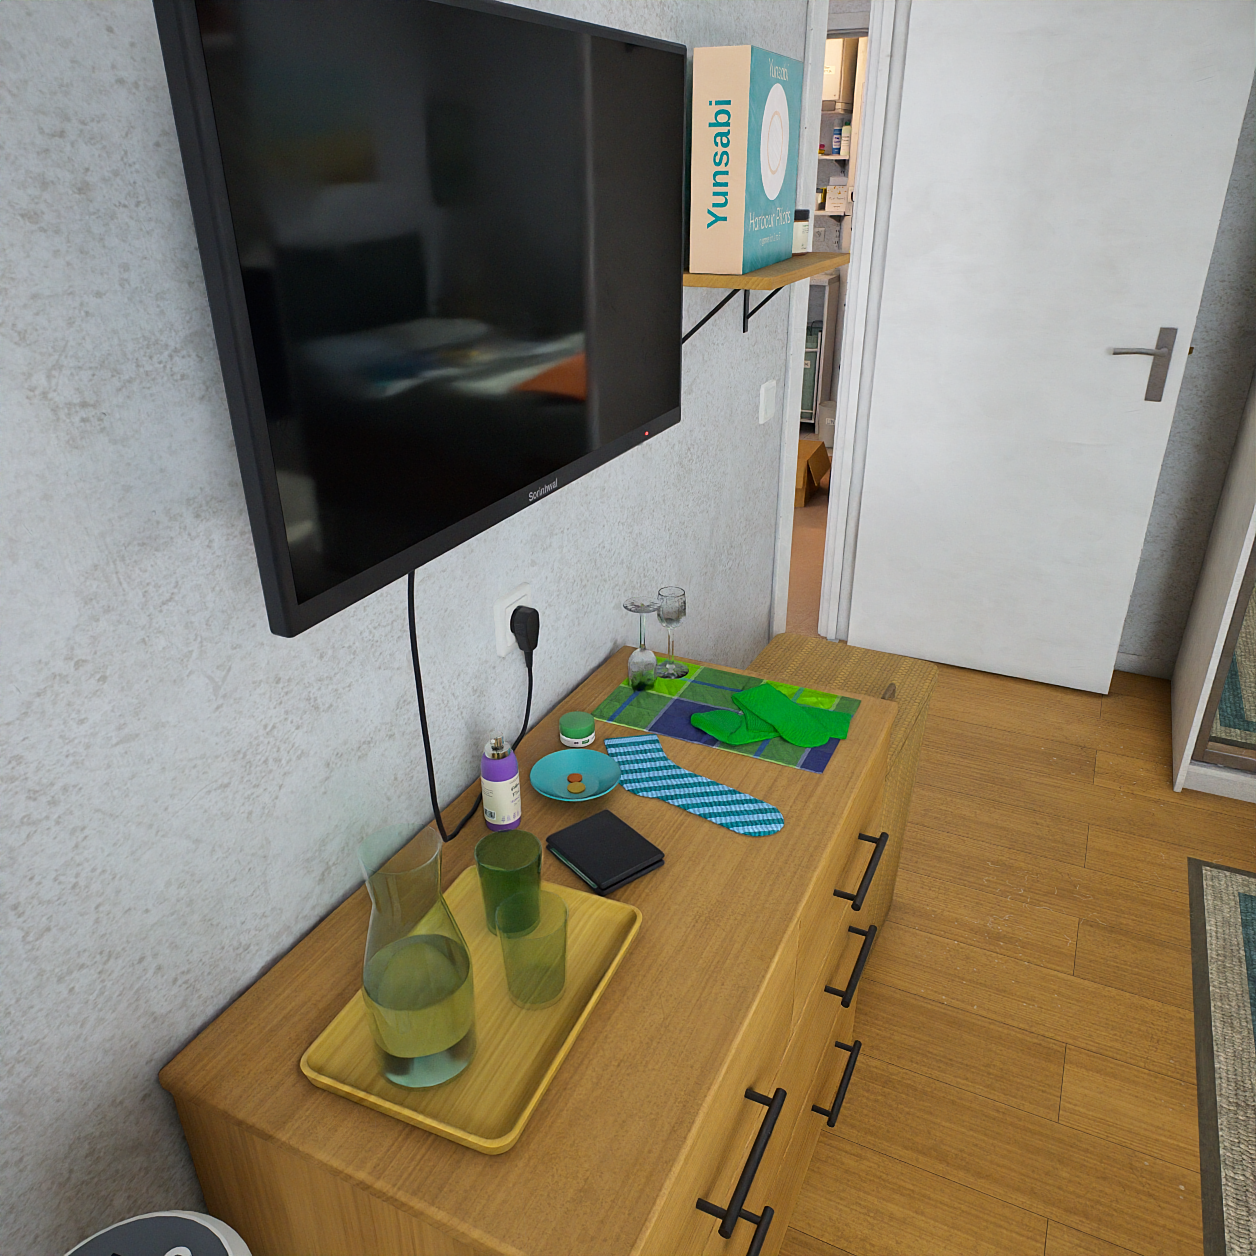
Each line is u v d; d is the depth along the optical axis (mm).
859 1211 1571
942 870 2320
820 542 4305
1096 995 1972
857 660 1987
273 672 923
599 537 1496
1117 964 2047
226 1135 867
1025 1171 1631
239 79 584
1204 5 2307
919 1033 1889
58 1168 806
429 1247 785
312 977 960
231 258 604
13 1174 768
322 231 666
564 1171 774
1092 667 3042
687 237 1583
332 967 972
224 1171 900
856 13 4644
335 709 1014
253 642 893
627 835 1130
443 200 774
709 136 1423
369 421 744
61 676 726
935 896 2239
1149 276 2569
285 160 626
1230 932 2122
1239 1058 1826
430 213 763
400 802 1150
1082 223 2587
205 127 570
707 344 1744
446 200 777
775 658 1998
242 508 852
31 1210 790
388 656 1078
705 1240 942
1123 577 2896
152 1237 596
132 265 716
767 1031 1027
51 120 645
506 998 927
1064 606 3005
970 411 2897
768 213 1559
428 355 793
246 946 959
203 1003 921
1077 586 2964
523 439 948
